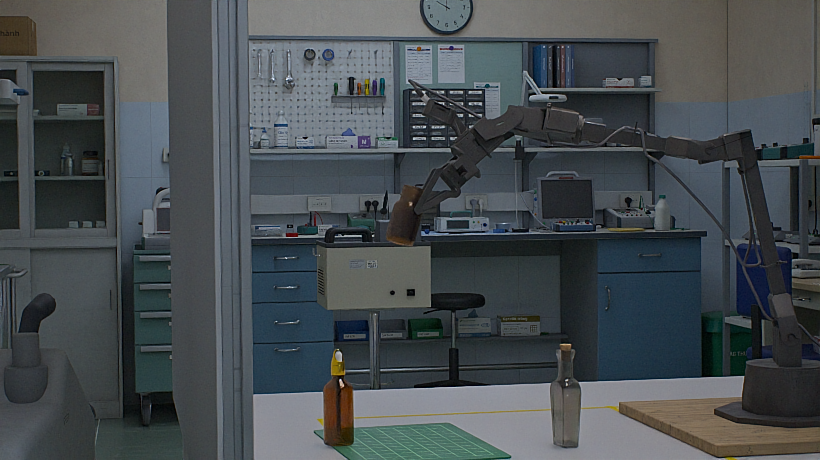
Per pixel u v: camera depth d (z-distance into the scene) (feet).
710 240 27.090
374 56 25.713
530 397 8.443
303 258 23.388
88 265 23.702
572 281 25.725
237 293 4.651
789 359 7.191
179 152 7.089
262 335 23.308
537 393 8.597
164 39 25.173
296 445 6.980
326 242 18.452
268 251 23.283
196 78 5.478
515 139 26.238
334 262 17.818
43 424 5.550
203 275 5.232
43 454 5.445
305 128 25.658
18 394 5.932
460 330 25.757
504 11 26.245
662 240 24.474
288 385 23.410
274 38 25.332
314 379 23.483
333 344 23.527
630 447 6.848
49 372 6.054
